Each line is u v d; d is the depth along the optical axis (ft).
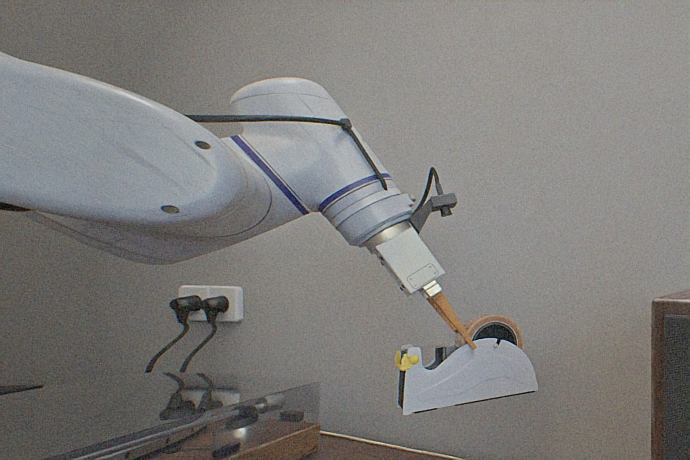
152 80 3.620
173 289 3.722
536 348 2.545
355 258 3.072
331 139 1.821
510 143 2.572
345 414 3.144
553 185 2.473
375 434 3.041
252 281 3.458
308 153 1.784
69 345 3.995
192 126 1.280
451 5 2.696
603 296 2.375
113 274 3.878
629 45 2.282
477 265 2.688
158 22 3.537
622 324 2.338
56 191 1.208
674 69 2.198
